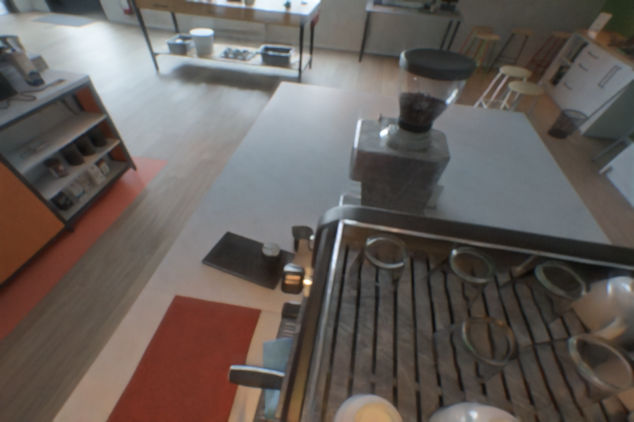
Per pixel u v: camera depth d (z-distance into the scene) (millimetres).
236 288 980
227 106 3659
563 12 4562
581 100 3800
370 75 4646
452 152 1633
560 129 3691
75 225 2223
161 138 3091
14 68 1832
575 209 1361
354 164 934
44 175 2074
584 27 4662
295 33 5357
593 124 3564
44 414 1424
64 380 1522
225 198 1272
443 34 5000
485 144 1715
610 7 4312
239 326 888
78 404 734
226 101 3749
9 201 1713
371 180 970
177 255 1055
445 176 1476
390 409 248
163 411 730
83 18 5714
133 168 2676
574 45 4262
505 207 1342
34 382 1511
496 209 1328
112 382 770
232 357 826
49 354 1602
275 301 956
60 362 1578
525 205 1360
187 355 822
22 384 1503
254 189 1323
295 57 4347
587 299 367
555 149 3416
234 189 1315
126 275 1957
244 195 1292
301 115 1818
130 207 2384
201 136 3160
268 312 929
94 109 2244
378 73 4726
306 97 1997
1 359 1576
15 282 1878
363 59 5142
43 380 1519
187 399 750
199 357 821
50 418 1415
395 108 1964
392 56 5347
